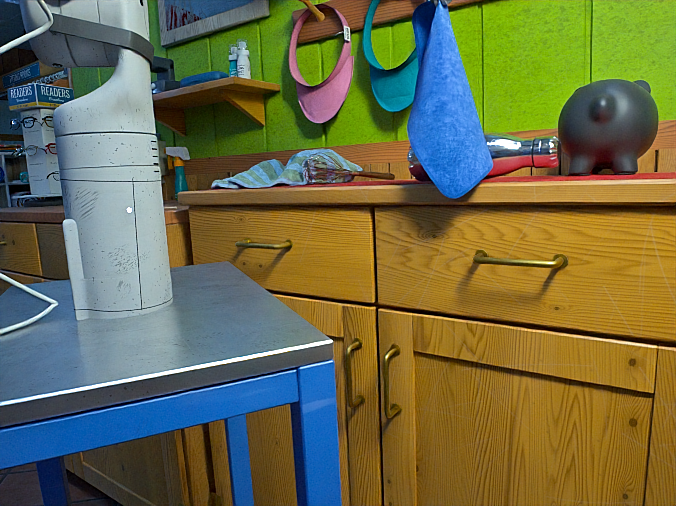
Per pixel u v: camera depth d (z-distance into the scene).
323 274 0.804
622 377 0.570
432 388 0.727
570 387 0.612
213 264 0.708
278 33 1.257
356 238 0.756
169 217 1.005
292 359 0.352
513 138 0.688
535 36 0.913
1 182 2.685
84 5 0.403
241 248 0.905
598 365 0.584
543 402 0.635
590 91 0.697
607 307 0.568
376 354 0.777
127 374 0.314
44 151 1.612
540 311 0.614
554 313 0.604
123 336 0.393
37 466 0.632
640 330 0.551
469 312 0.669
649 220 0.529
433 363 0.720
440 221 0.672
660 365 0.545
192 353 0.348
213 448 1.059
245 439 0.750
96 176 0.425
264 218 0.860
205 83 1.194
